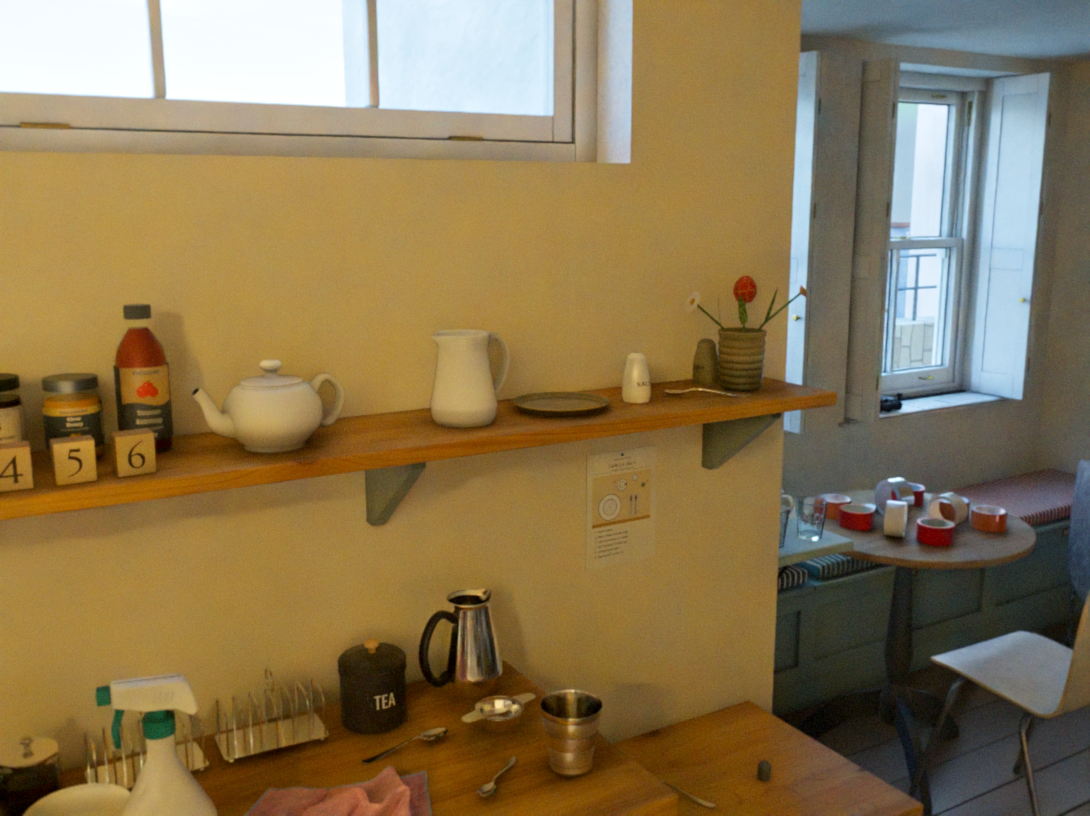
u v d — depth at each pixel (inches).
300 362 60.35
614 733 77.02
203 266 56.73
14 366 52.81
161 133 58.24
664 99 70.23
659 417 62.62
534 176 66.15
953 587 146.07
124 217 54.31
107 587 56.89
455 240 64.09
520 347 67.65
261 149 61.15
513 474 68.94
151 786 43.30
